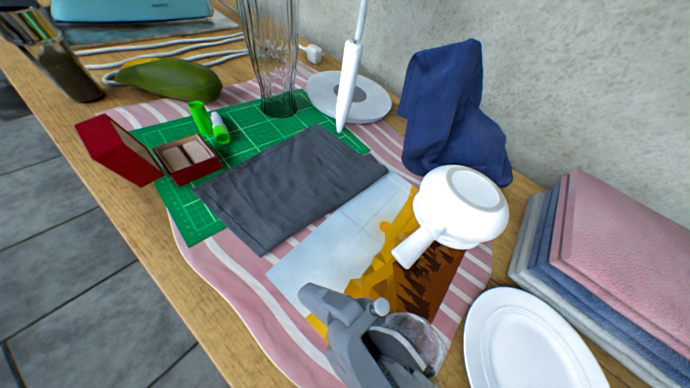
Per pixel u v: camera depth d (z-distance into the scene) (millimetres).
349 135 396
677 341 210
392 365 78
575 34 317
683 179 329
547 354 241
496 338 240
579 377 232
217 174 292
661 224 289
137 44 430
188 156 295
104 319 754
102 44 403
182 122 333
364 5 382
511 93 404
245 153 323
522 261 286
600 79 326
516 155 457
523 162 456
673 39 271
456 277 278
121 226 234
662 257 251
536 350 242
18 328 700
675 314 208
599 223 263
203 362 741
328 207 287
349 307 98
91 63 372
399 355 74
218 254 237
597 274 219
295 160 333
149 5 448
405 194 343
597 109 345
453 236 270
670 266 245
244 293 220
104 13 417
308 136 370
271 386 186
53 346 693
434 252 293
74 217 920
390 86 553
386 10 460
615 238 253
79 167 262
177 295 209
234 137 336
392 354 80
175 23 489
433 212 268
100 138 199
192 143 288
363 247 276
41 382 647
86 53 378
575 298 249
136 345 732
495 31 370
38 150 1055
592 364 238
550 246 267
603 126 352
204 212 258
